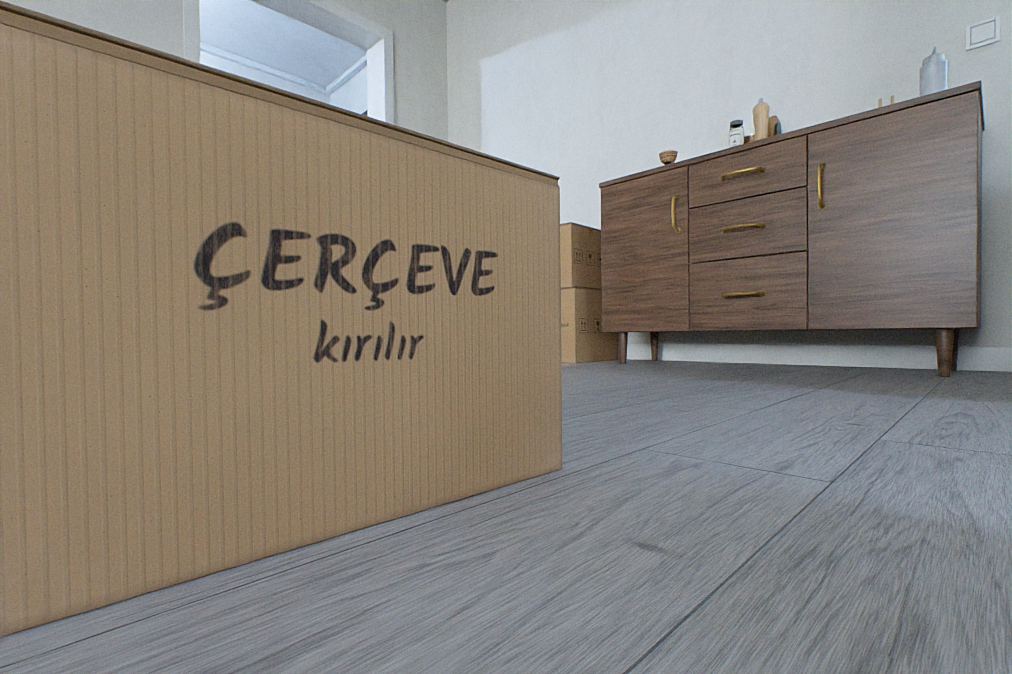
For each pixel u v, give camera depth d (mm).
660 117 2398
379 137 360
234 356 296
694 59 2273
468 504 404
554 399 493
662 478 470
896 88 1755
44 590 239
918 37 1710
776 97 2032
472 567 295
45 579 239
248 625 239
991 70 1583
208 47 4114
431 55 3472
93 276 251
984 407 866
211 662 212
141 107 264
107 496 256
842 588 267
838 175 1532
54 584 242
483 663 209
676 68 2336
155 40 2338
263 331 307
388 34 3214
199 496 284
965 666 204
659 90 2399
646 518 370
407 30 3331
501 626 236
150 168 267
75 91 246
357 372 349
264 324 308
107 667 209
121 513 259
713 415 816
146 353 267
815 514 374
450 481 405
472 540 334
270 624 239
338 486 340
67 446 245
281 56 4308
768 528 348
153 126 268
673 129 2352
